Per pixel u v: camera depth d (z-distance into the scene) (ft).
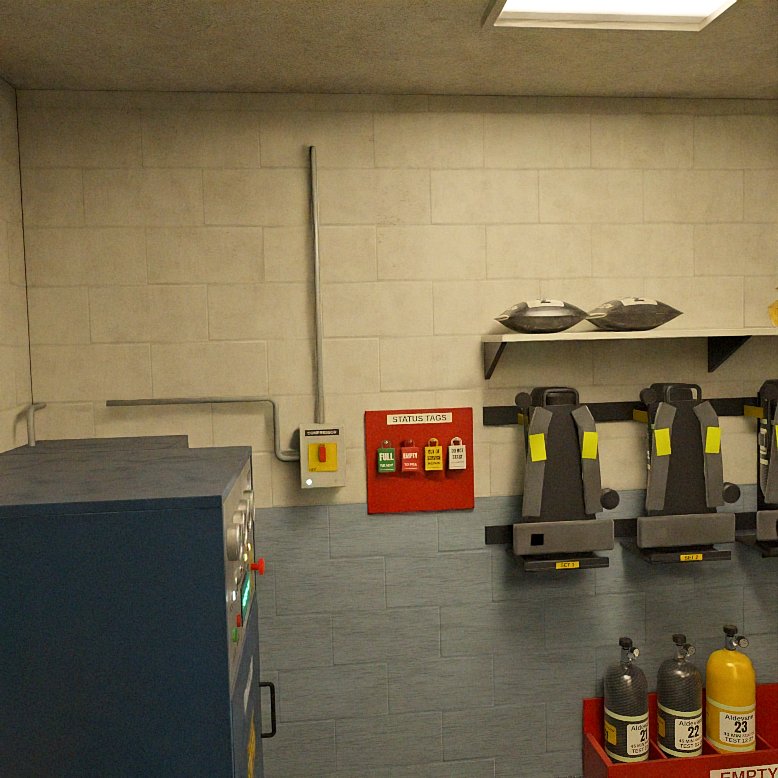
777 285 9.277
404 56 7.490
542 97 8.810
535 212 8.875
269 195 8.509
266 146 8.475
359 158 8.603
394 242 8.702
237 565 5.837
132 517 4.839
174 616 4.905
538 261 8.912
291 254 8.573
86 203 8.286
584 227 8.953
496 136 8.771
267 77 7.975
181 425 8.536
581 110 8.871
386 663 8.970
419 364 8.814
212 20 6.559
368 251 8.672
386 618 8.936
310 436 8.377
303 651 8.841
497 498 9.013
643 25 6.751
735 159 9.125
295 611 8.804
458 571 9.006
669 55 7.643
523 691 9.185
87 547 4.817
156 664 4.908
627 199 8.996
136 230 8.363
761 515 8.533
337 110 8.550
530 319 8.079
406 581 8.939
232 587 5.452
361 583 8.877
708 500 8.498
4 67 7.512
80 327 8.350
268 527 8.712
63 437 8.394
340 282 8.660
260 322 8.574
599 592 9.228
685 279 9.135
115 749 4.908
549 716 9.241
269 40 7.016
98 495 4.993
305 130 8.516
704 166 9.084
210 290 8.491
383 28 6.815
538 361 8.978
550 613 9.169
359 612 8.896
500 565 9.064
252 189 8.484
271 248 8.543
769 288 9.267
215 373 8.547
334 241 8.621
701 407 8.426
